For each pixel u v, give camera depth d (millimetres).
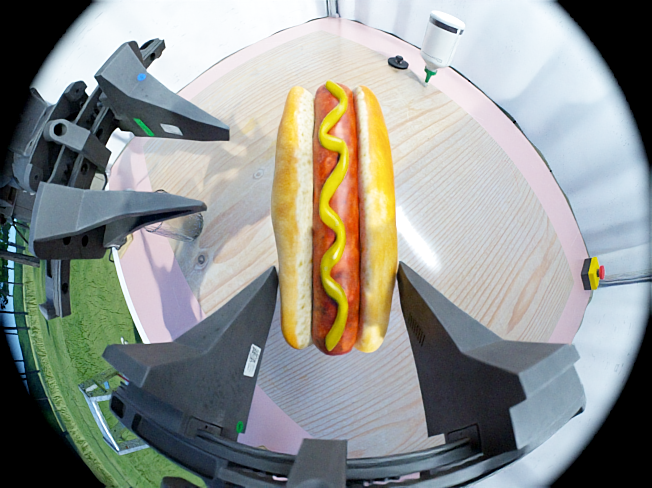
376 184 85
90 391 296
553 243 257
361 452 226
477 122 319
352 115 91
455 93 339
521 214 277
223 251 308
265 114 352
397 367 257
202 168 341
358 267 90
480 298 262
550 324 226
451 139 314
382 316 85
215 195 327
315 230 93
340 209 86
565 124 170
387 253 87
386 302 88
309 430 244
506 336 242
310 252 94
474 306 261
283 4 336
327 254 83
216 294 296
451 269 276
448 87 344
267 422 252
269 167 327
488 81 299
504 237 275
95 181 985
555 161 261
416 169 307
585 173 171
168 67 321
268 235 306
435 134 318
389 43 389
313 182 99
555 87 133
